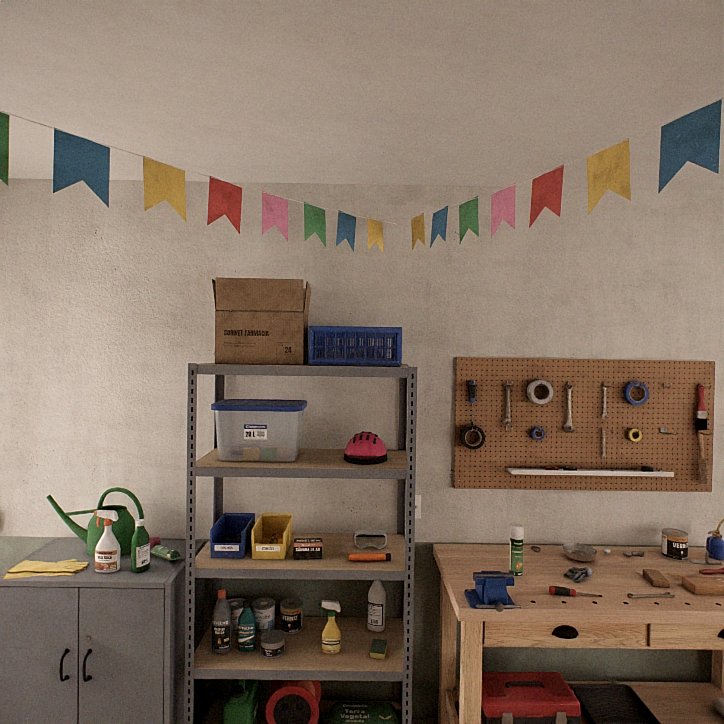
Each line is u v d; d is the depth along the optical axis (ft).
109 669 6.539
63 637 6.531
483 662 8.116
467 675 6.146
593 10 3.903
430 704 8.121
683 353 8.057
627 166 3.842
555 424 7.989
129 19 4.094
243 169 7.426
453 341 8.038
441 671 7.706
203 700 8.105
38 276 7.995
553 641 6.181
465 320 8.034
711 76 4.790
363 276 8.017
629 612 5.994
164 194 4.401
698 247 8.033
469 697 6.150
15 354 8.012
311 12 3.976
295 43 4.378
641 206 8.019
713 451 8.082
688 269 8.037
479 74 4.817
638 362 7.980
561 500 8.083
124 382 8.026
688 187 7.909
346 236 6.813
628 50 4.404
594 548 7.918
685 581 6.612
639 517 8.092
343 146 6.544
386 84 5.022
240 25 4.148
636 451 8.001
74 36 4.328
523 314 8.037
